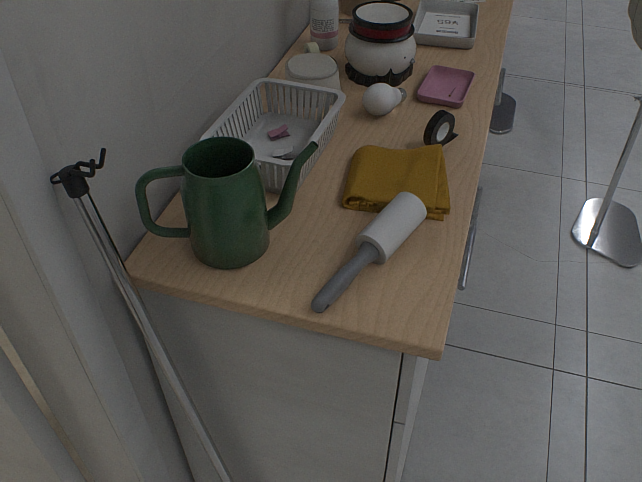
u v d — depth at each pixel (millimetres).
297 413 952
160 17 836
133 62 797
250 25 1137
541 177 2439
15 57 596
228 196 744
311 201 930
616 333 1860
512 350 1820
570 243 2157
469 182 961
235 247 797
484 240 2173
